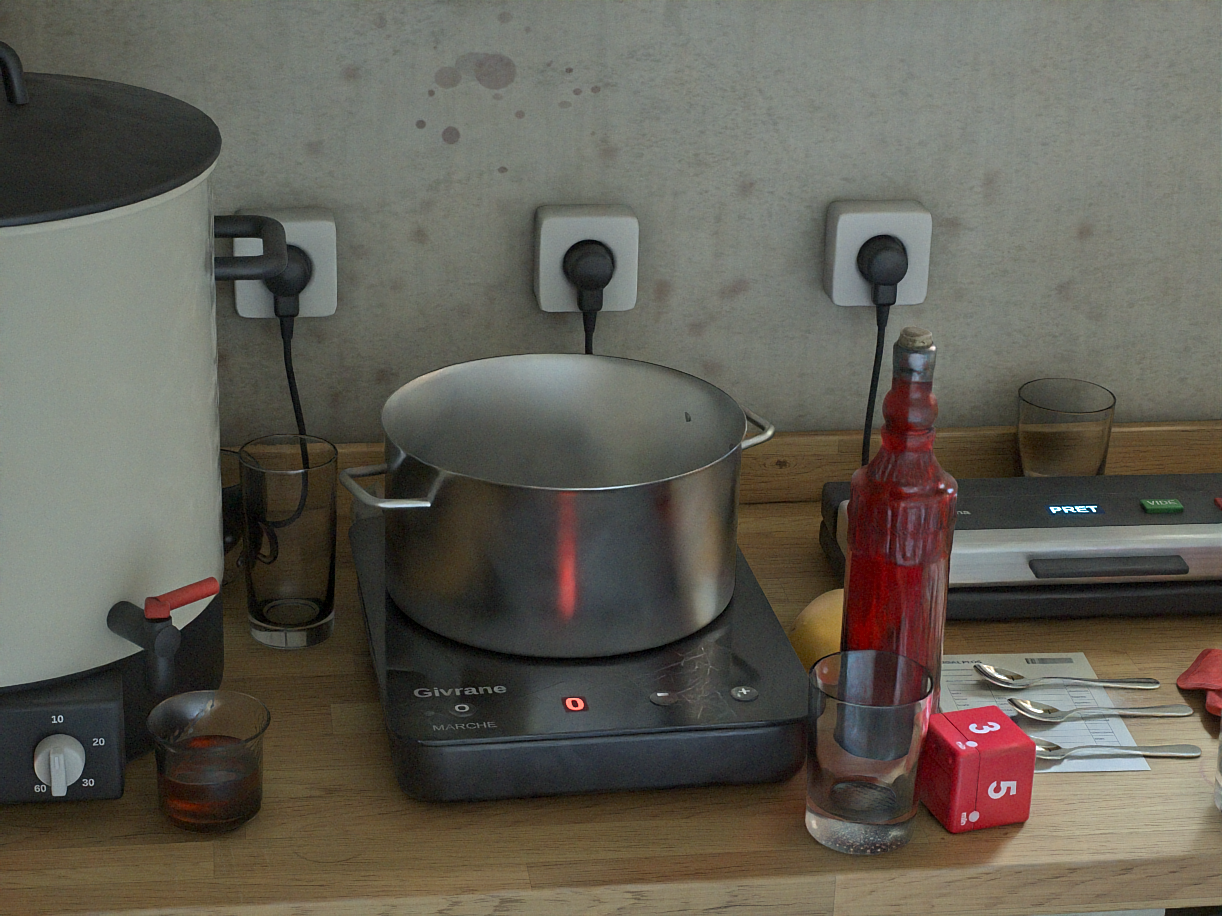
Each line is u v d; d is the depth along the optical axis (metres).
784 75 2.073
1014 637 1.974
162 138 1.668
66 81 1.758
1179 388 2.229
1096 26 2.094
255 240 2.027
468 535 1.760
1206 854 1.689
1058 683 1.904
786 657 1.795
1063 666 1.930
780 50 2.064
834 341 2.167
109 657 1.685
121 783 1.675
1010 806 1.706
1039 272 2.169
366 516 2.034
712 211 2.108
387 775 1.753
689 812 1.719
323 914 1.609
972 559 1.961
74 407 1.608
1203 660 1.918
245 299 2.044
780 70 2.071
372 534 1.964
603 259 2.052
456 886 1.626
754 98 2.076
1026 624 1.995
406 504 1.767
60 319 1.582
